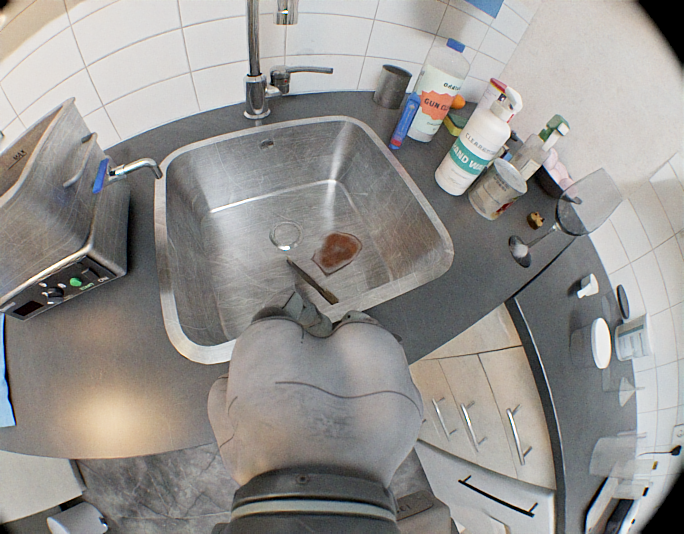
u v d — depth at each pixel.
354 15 0.314
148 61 0.253
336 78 0.463
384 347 0.096
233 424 0.076
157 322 0.241
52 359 0.184
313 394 0.077
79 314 0.221
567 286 0.350
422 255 0.391
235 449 0.081
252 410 0.072
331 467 0.059
